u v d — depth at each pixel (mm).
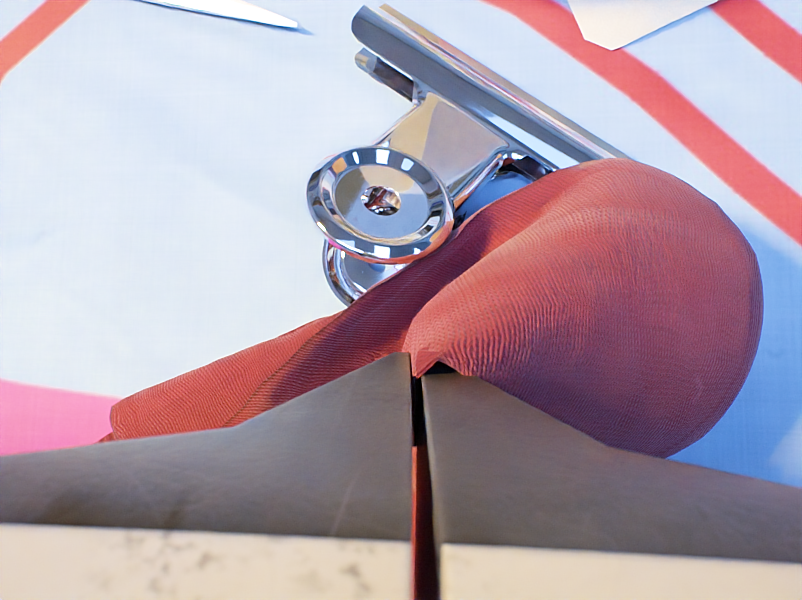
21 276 171
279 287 162
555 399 96
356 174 129
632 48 157
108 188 171
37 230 172
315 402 68
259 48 170
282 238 163
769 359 145
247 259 164
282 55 169
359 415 64
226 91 170
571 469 52
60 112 175
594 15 157
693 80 154
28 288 171
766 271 147
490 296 93
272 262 163
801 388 143
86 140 173
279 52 169
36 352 168
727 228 118
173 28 174
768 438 143
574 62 158
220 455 51
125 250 168
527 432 61
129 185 170
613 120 155
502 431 61
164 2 171
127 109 173
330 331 129
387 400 70
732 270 114
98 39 176
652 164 153
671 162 153
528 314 90
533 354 90
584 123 156
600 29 157
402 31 149
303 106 166
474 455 54
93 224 170
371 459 52
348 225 121
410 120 140
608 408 103
